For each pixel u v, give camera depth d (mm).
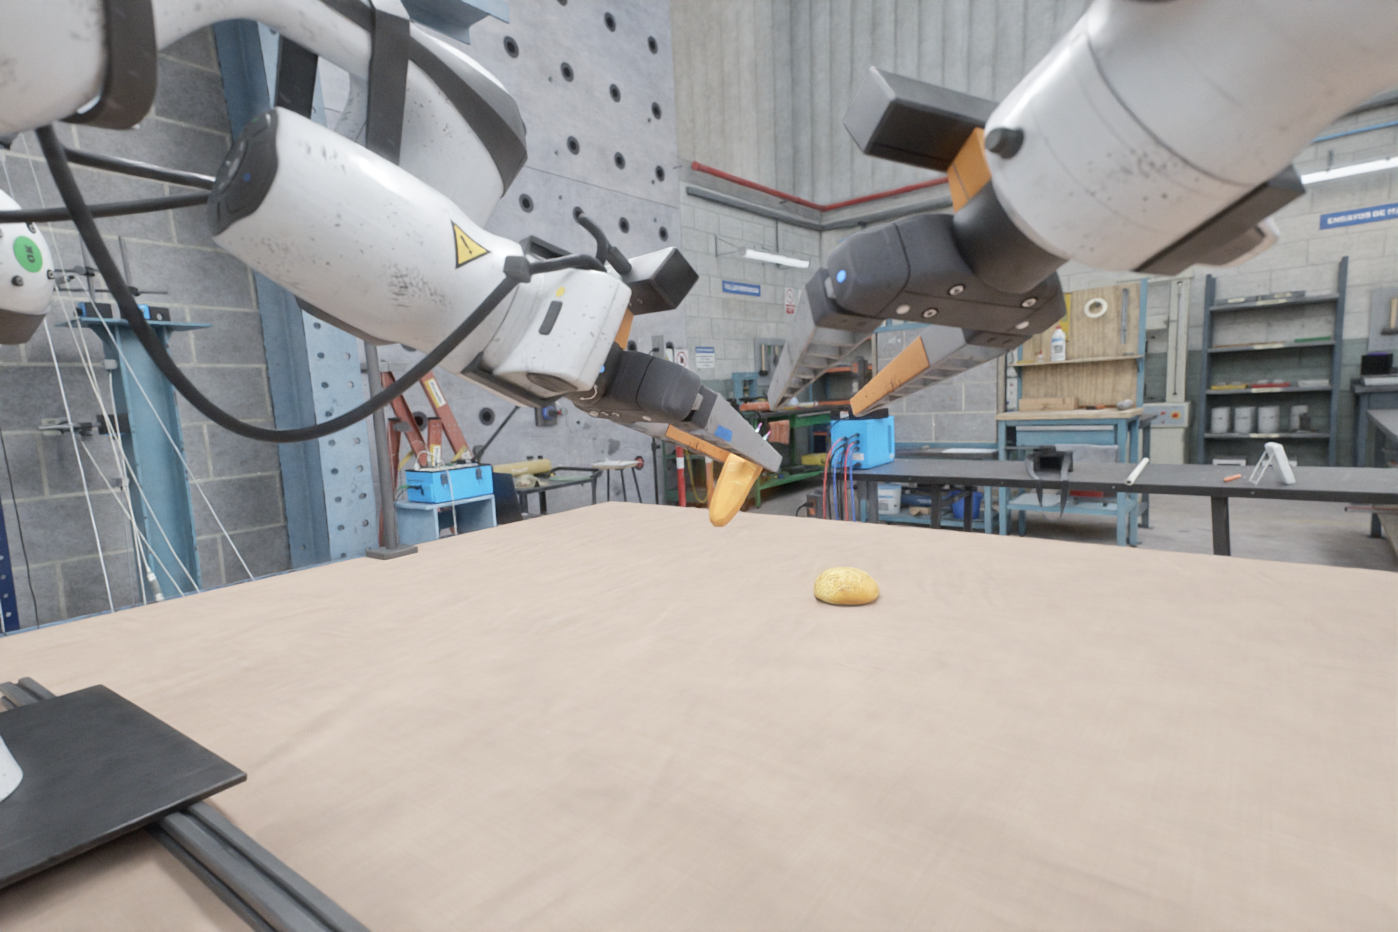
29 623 2280
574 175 5501
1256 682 613
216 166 2611
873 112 328
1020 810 445
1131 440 4430
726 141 9271
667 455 6261
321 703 652
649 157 6155
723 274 7036
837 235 8401
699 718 573
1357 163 5483
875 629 753
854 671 650
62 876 446
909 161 342
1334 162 5895
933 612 800
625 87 5915
